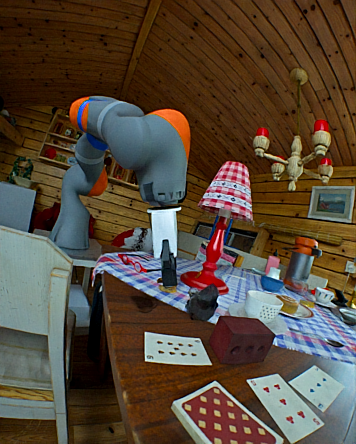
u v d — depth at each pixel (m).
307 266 0.758
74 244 0.772
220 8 0.595
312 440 0.073
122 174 2.373
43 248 0.206
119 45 1.045
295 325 0.337
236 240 2.219
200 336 0.246
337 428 0.078
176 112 0.309
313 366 0.184
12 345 0.302
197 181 2.939
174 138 0.290
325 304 0.546
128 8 0.687
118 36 0.937
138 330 0.222
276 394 0.135
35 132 1.733
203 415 0.099
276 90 0.962
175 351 0.197
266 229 1.753
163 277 0.363
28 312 0.209
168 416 0.101
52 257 0.214
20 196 1.127
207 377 0.159
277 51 0.695
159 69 1.283
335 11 0.338
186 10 0.674
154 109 1.926
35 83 1.262
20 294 0.199
